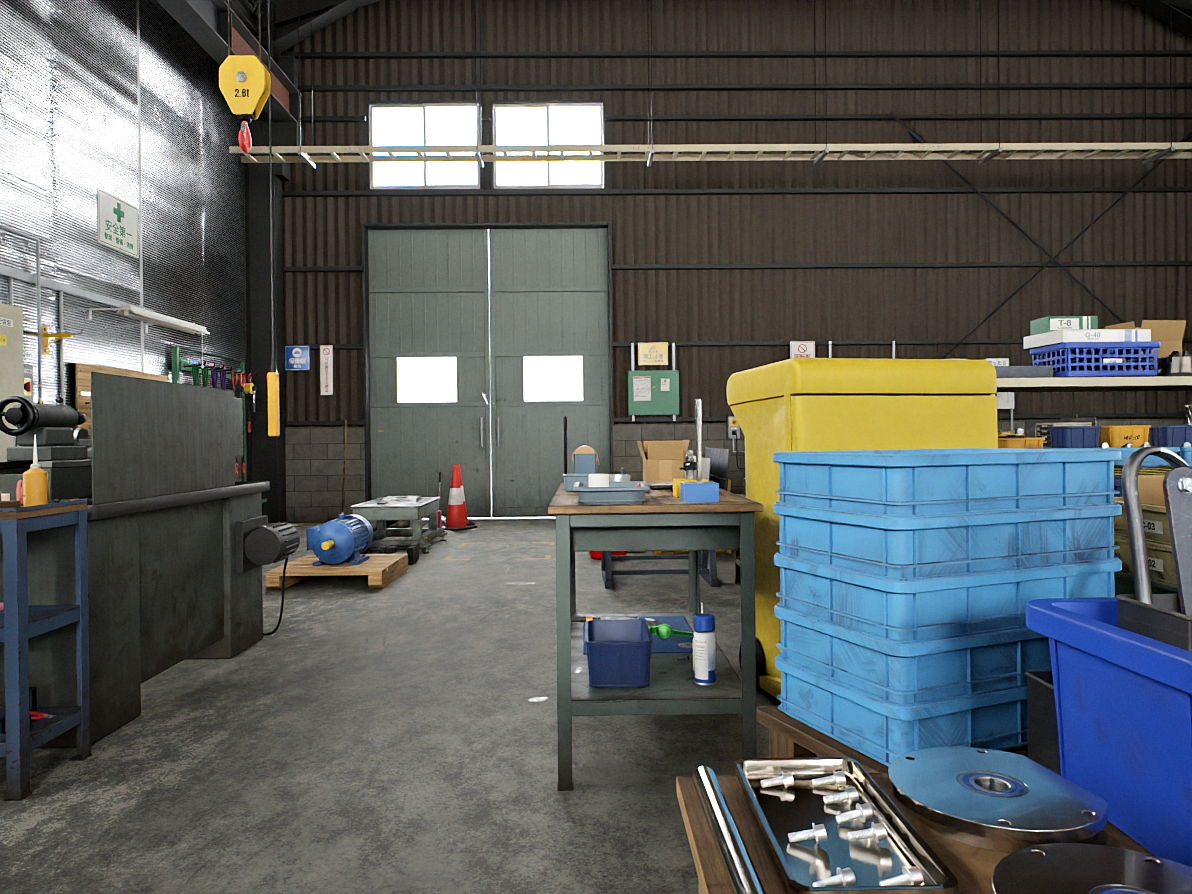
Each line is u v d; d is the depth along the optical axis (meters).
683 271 10.321
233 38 8.371
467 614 4.752
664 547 2.469
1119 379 3.883
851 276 10.346
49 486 2.737
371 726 2.910
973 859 0.732
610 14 10.301
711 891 0.685
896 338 10.386
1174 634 1.003
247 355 9.864
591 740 2.754
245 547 3.902
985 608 1.433
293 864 1.967
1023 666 1.469
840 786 0.880
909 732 1.366
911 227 10.354
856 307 10.371
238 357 9.650
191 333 7.794
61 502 2.531
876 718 1.411
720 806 0.786
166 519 3.302
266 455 9.978
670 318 10.308
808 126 10.330
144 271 7.599
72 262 6.527
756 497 3.320
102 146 6.952
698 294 10.336
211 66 9.020
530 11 10.258
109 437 2.812
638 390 10.213
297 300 10.231
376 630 4.376
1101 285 10.393
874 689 1.415
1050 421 7.753
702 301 10.313
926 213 10.379
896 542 1.366
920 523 1.358
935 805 0.769
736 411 3.473
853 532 1.460
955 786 0.810
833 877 0.678
